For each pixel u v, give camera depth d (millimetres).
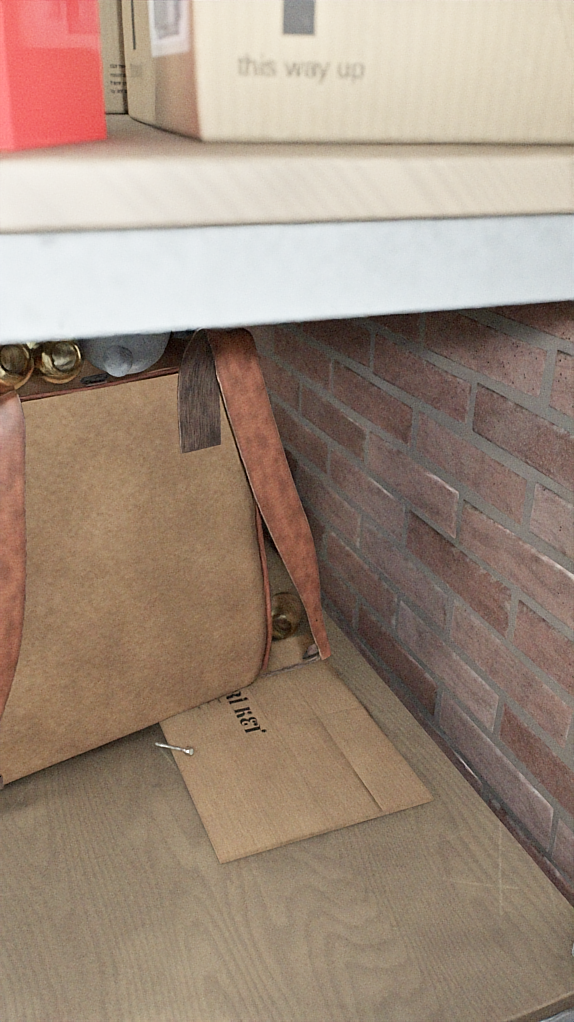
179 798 839
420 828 811
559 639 833
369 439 1137
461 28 390
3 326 316
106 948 692
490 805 992
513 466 866
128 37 579
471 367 904
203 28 366
